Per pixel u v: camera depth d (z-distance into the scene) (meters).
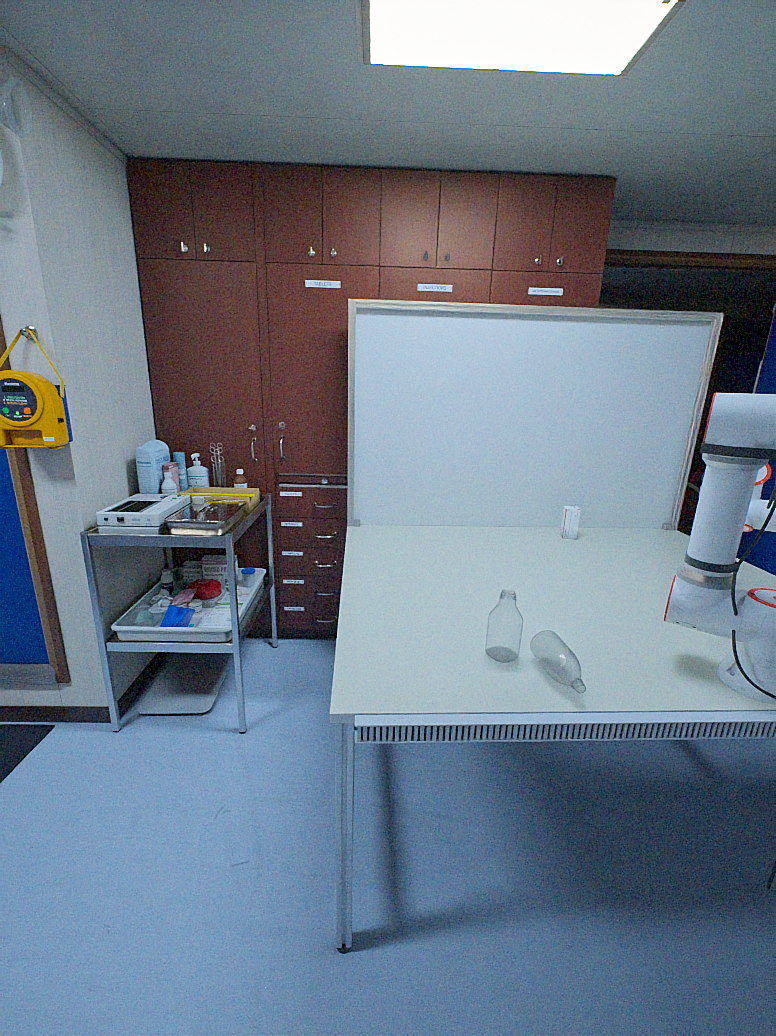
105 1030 0.993
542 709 0.954
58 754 1.713
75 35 1.214
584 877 1.332
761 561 2.609
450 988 1.078
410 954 1.140
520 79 1.338
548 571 1.678
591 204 1.931
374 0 1.056
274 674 2.217
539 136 1.637
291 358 2.082
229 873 1.316
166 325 2.034
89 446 1.672
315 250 1.961
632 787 1.640
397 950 1.148
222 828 1.448
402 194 1.908
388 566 1.683
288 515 2.290
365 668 1.075
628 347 2.001
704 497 1.014
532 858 1.382
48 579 1.687
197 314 2.023
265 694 2.073
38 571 1.676
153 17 1.146
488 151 1.750
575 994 1.074
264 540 2.324
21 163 1.335
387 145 1.727
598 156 1.765
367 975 1.097
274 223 1.930
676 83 1.336
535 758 1.756
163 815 1.485
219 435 2.173
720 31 1.140
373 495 2.135
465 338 1.959
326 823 1.474
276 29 1.174
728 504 0.978
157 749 1.749
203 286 1.992
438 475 2.123
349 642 1.181
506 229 1.951
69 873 1.304
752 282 3.668
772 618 0.969
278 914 1.218
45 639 1.769
